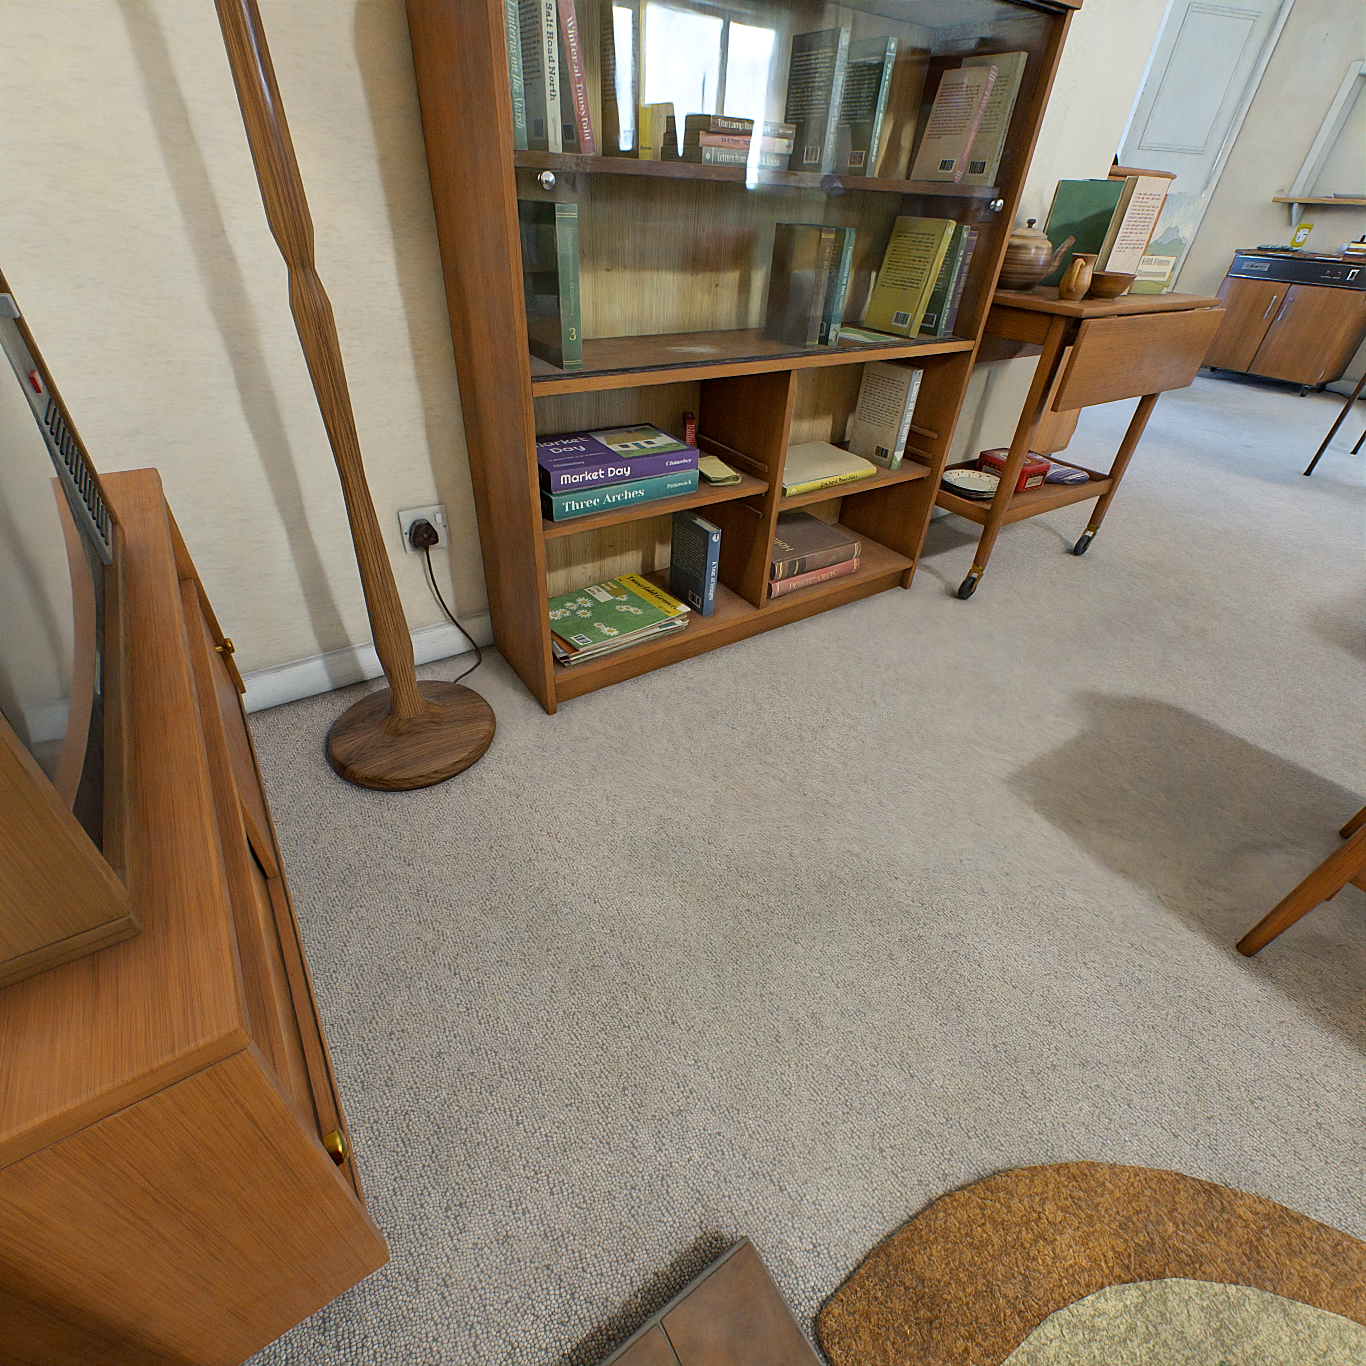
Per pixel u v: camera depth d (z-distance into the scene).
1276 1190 0.742
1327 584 1.990
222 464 1.079
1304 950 0.988
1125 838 1.147
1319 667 1.617
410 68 0.963
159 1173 0.371
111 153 0.848
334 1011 0.850
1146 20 1.681
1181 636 1.706
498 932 0.949
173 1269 0.421
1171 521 2.342
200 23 0.835
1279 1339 0.637
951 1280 0.660
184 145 0.879
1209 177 4.435
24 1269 0.352
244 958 0.556
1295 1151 0.774
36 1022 0.346
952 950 0.960
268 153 0.742
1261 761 1.327
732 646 1.572
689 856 1.072
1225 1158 0.765
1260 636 1.724
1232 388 4.208
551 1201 0.703
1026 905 1.027
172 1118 0.355
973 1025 0.874
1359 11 3.736
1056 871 1.083
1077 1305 0.649
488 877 1.023
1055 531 2.222
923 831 1.138
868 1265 0.666
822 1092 0.800
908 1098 0.799
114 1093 0.326
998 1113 0.791
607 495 1.202
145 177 0.875
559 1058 0.817
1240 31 3.989
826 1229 0.695
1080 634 1.691
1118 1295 0.656
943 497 1.791
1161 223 1.569
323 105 0.933
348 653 1.348
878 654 1.573
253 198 0.941
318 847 1.053
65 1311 0.386
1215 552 2.143
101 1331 0.413
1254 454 3.053
